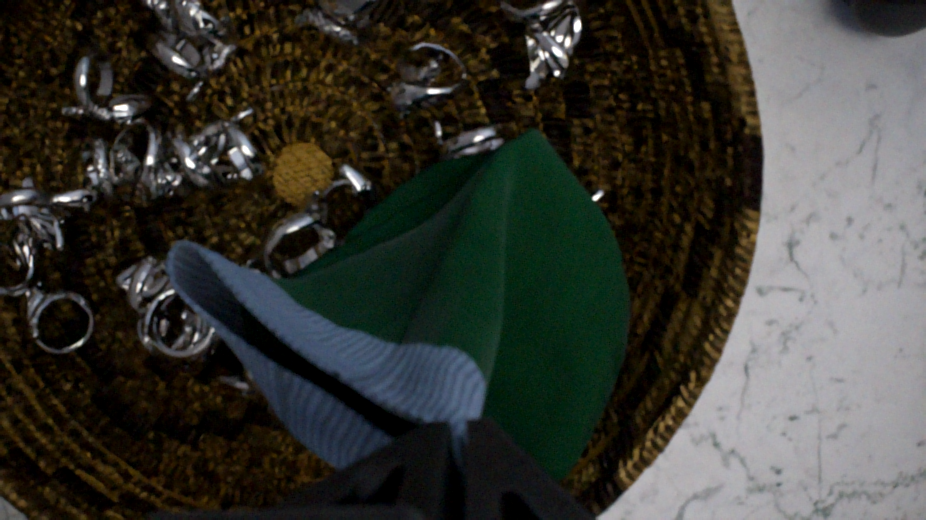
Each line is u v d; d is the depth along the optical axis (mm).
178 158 225
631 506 247
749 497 248
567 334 199
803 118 238
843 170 239
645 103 228
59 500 193
